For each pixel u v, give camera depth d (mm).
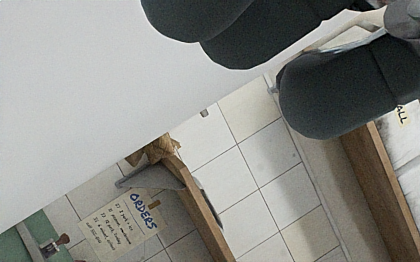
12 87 231
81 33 232
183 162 3482
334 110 172
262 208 3656
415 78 170
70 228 3398
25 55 229
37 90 234
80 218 3401
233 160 3552
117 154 273
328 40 3550
